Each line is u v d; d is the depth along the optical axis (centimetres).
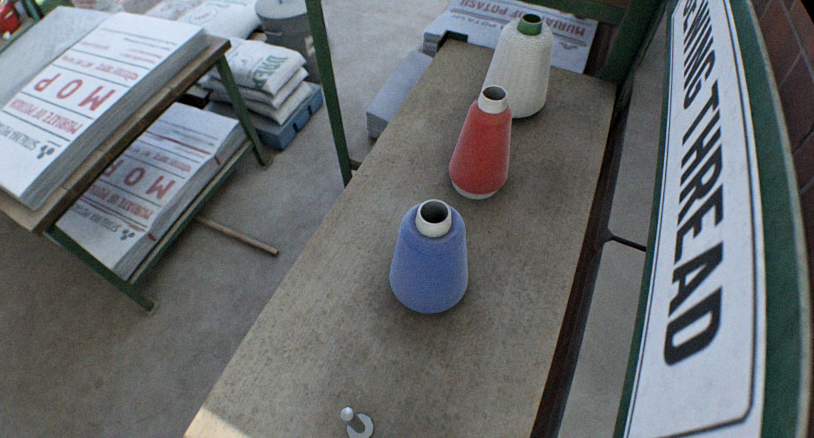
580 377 37.1
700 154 20.2
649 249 23.5
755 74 16.1
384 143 52.9
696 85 24.0
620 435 17.9
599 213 60.5
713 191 17.4
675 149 24.6
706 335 14.0
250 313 173.6
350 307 40.8
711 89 21.2
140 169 180.8
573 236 44.7
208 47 155.1
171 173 178.8
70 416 149.4
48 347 165.2
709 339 13.7
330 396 36.3
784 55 54.6
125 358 163.0
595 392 36.3
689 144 22.3
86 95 130.2
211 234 195.8
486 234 45.1
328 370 37.5
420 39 279.5
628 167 50.7
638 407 17.2
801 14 48.6
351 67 263.7
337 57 270.2
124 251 157.1
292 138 227.6
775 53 58.0
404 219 32.9
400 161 51.2
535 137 53.0
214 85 214.3
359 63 265.9
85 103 127.8
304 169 216.8
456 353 38.1
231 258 188.4
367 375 37.2
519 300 40.8
